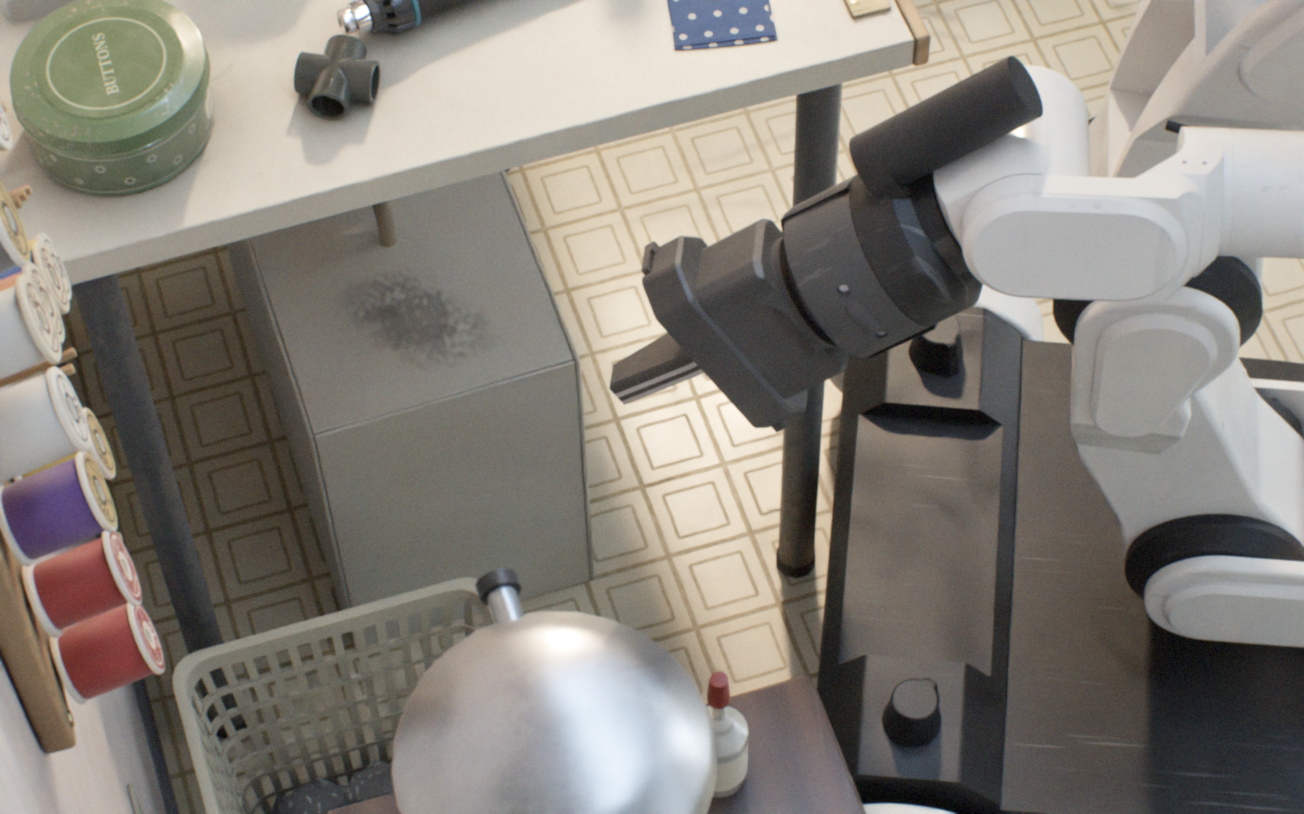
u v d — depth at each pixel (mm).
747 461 2576
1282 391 2209
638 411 2608
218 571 2518
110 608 1231
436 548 2378
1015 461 2360
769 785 1552
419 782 975
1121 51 1850
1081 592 2298
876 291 1428
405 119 1851
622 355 2644
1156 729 2226
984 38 2857
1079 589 2300
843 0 1904
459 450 2270
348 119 1852
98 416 2614
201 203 1814
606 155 2778
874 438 2359
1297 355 2632
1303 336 2644
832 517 2343
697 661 2461
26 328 1063
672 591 2501
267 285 2271
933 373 2370
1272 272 2687
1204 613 2152
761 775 1556
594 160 2775
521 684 974
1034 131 1407
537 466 2328
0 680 1183
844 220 1432
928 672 2211
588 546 2462
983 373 2371
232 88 1869
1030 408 2400
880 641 2251
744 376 1495
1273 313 2660
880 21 1892
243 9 1908
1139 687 2248
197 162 1834
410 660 2251
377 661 2465
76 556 1225
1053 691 2247
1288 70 1644
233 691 2206
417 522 2336
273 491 2565
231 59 1883
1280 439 2171
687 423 2600
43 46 1811
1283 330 2649
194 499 2561
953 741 2177
